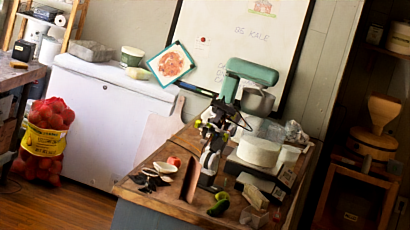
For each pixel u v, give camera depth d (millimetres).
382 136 6594
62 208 6353
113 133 6763
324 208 6798
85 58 6938
